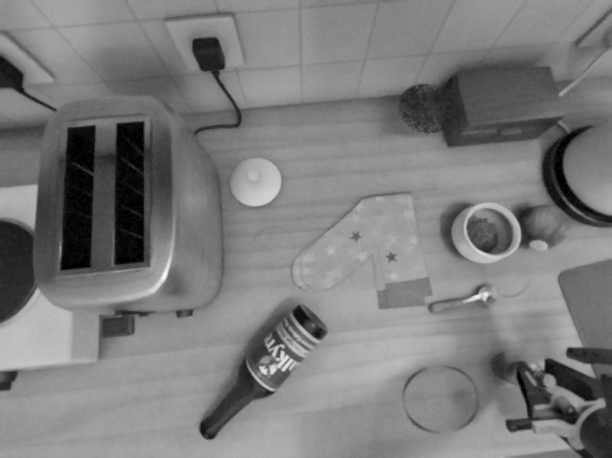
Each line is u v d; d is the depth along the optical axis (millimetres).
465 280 535
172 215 359
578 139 534
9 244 455
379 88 581
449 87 558
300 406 492
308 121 594
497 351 512
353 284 532
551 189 559
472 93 525
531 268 541
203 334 513
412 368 506
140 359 504
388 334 516
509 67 562
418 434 486
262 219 554
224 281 531
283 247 544
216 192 526
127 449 478
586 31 498
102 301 340
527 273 539
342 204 561
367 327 518
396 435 485
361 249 540
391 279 530
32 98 478
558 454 1290
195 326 515
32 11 374
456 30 468
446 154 583
